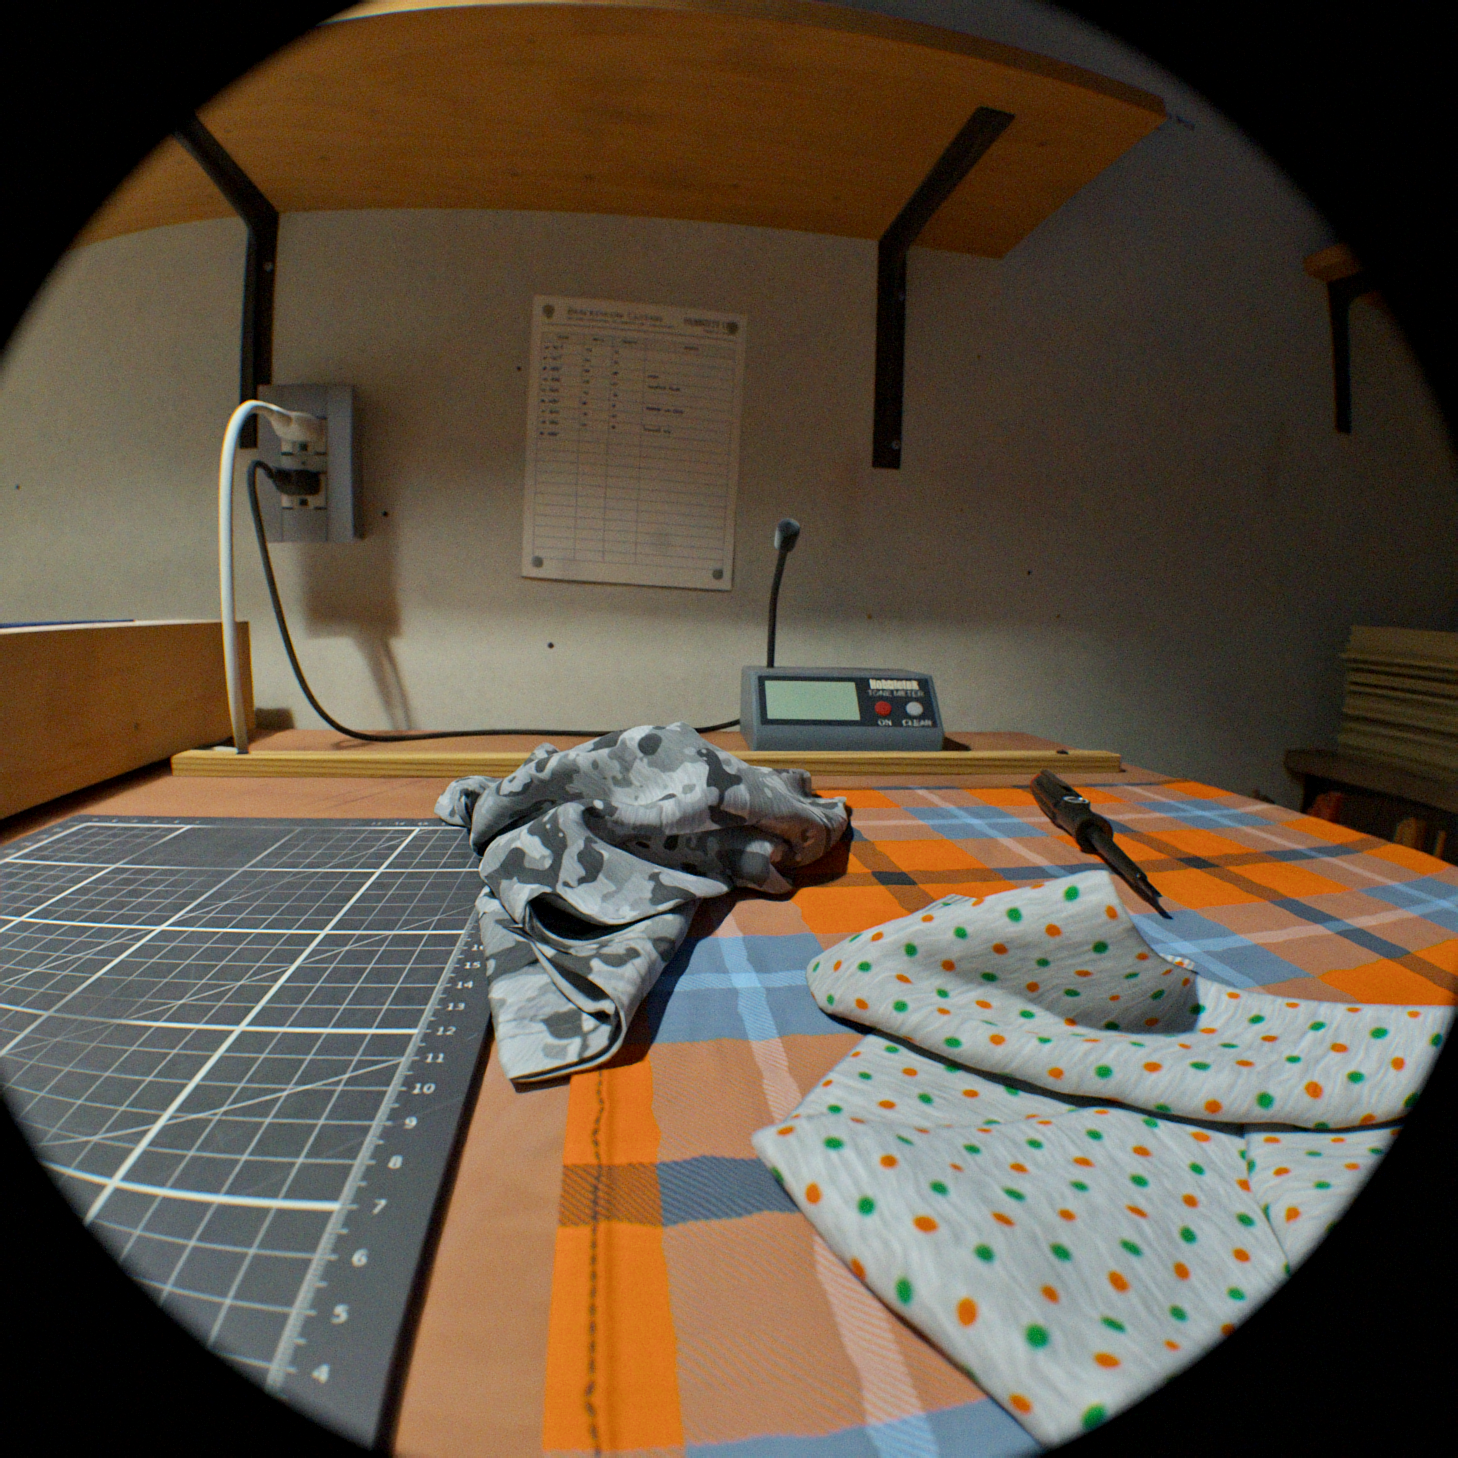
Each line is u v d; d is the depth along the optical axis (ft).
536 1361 0.260
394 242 1.630
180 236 1.545
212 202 1.466
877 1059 0.465
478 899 0.685
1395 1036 0.339
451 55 1.079
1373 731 1.938
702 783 0.728
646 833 0.712
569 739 1.715
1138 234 1.862
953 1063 0.459
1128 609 2.040
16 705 0.876
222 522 1.201
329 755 1.269
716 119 1.303
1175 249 1.883
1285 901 0.741
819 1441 0.223
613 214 1.687
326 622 1.759
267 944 0.593
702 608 1.878
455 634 1.807
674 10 0.995
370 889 0.730
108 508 1.634
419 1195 0.334
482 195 1.576
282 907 0.671
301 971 0.551
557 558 1.802
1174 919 0.704
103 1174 0.307
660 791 0.750
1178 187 1.852
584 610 1.839
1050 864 0.877
